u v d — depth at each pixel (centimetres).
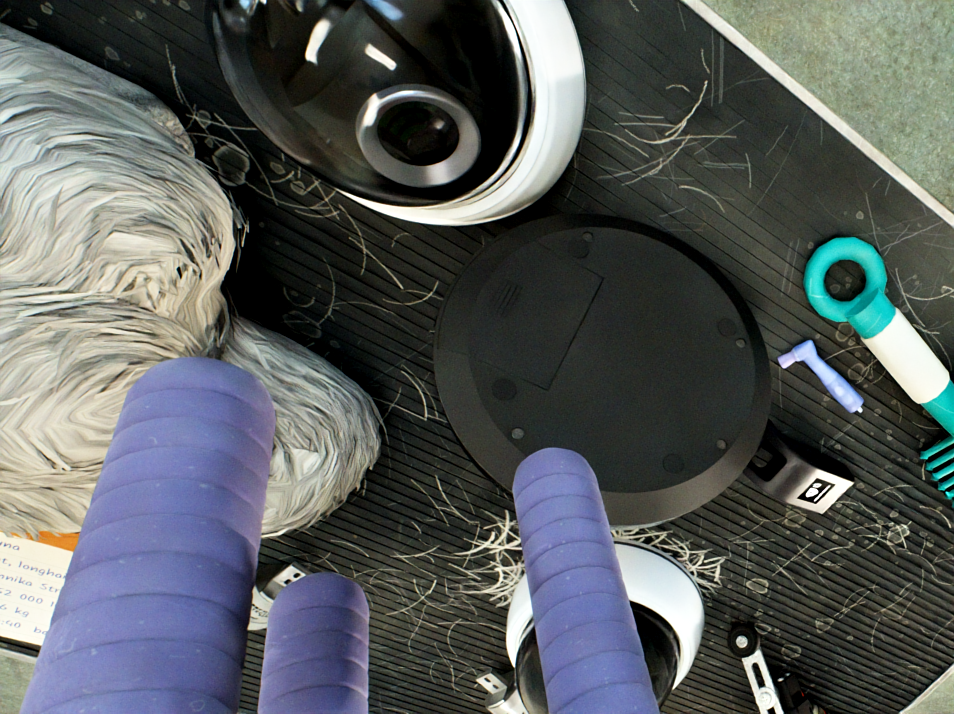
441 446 37.3
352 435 32.6
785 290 34.7
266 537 39.2
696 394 29.4
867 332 34.1
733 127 30.4
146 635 7.2
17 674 139.3
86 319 22.5
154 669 7.0
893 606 47.7
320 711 12.1
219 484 8.9
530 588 12.2
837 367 37.2
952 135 103.2
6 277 20.9
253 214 30.1
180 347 26.1
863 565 45.4
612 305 28.5
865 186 32.4
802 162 31.5
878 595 47.0
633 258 29.4
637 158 30.6
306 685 12.4
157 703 6.8
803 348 35.6
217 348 28.1
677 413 28.8
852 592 46.5
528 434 25.8
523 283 27.0
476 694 48.0
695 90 29.5
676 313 29.8
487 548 41.3
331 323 33.0
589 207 31.5
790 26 93.4
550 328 27.1
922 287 35.4
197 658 7.4
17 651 41.6
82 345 22.7
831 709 53.3
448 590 42.6
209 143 28.5
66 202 21.3
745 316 31.8
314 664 12.6
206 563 8.0
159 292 23.9
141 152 23.4
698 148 30.6
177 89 27.4
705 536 42.7
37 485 24.9
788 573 45.0
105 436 24.7
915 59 97.2
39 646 41.5
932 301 35.8
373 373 34.6
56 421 23.1
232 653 7.9
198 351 27.1
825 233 33.4
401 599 42.6
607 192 31.2
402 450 37.2
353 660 13.3
